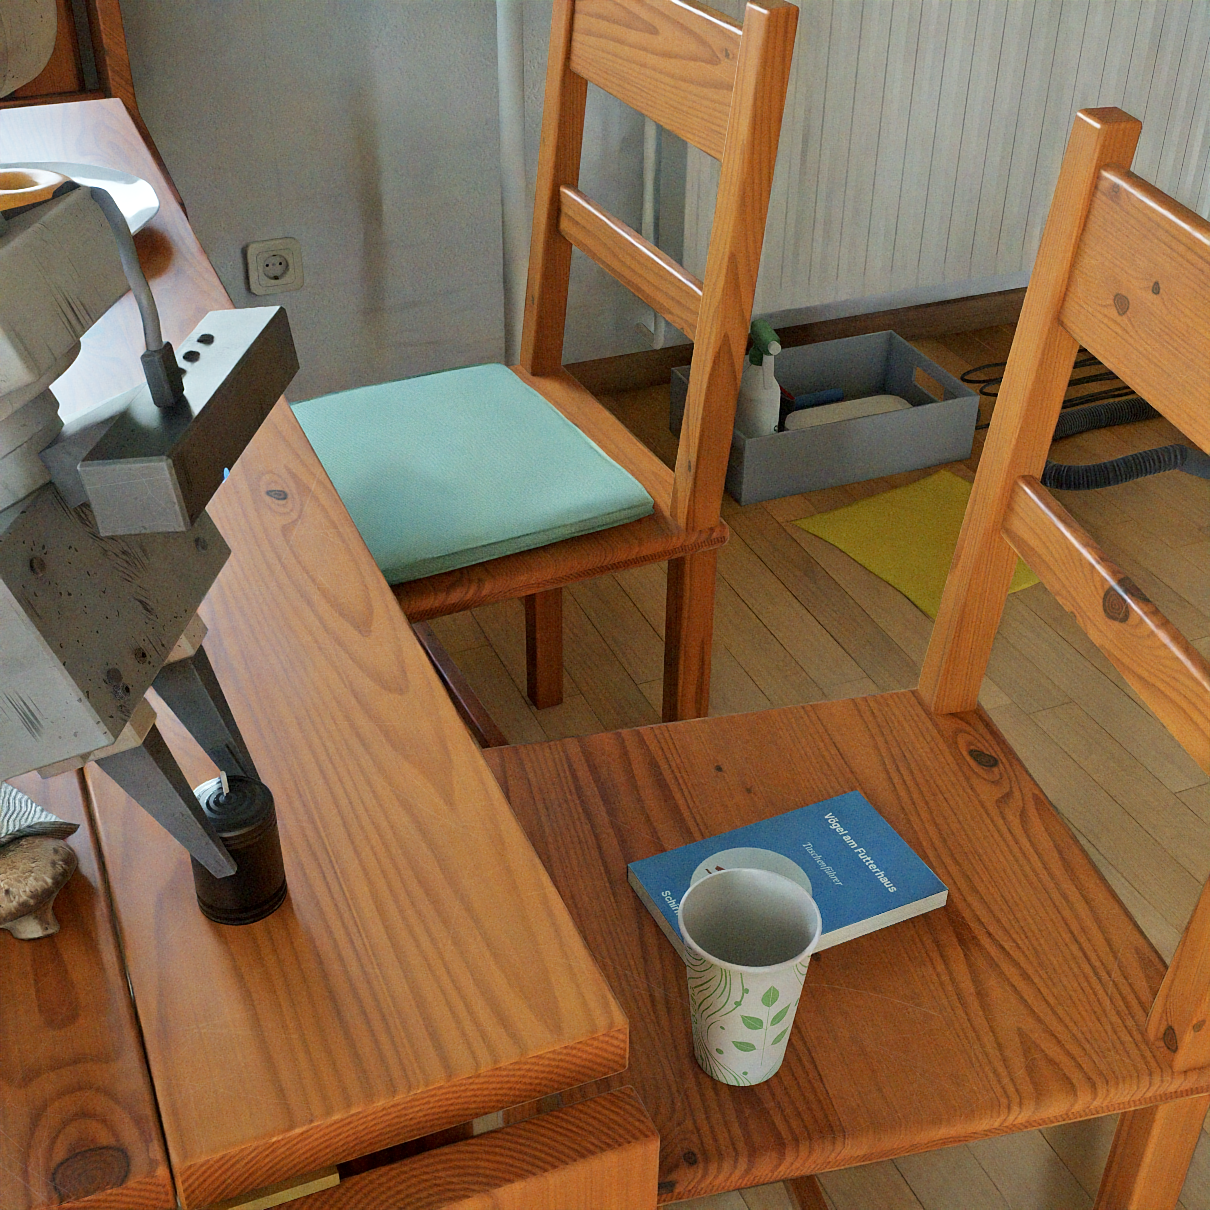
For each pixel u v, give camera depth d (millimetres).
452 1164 579
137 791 585
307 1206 564
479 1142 587
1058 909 1054
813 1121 912
